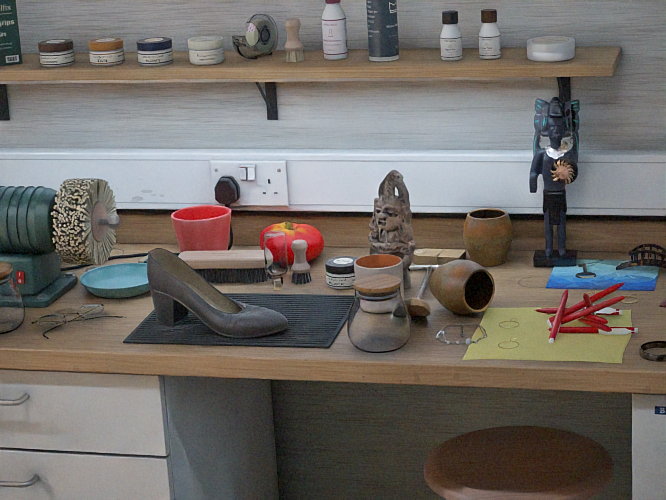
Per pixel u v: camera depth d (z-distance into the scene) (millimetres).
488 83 3018
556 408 3169
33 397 2761
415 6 3008
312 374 2604
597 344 2587
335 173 3092
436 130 3066
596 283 2865
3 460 2812
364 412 3267
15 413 2779
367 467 3301
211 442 2948
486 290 2760
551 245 2985
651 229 3003
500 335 2650
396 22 2913
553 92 2994
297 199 3125
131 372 2679
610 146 2998
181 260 2773
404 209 2840
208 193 3165
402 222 2847
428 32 3017
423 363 2555
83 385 2732
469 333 2668
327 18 2940
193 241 3052
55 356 2704
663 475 2535
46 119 3248
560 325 2678
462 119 3049
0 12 3070
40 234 2890
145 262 3060
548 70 2812
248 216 3184
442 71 2856
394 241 2869
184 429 2810
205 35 3120
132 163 3184
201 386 2891
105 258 2944
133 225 3247
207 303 2709
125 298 2936
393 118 3079
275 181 3114
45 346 2720
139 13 3138
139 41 3009
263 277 2979
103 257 2936
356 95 3084
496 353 2573
